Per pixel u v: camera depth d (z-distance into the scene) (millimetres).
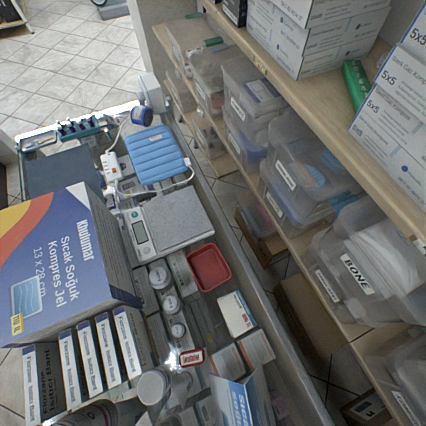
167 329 679
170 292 680
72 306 389
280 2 476
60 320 379
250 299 730
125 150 1039
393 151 402
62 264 421
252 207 1345
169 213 627
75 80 2340
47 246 437
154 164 718
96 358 395
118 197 1165
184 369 815
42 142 785
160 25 1526
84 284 405
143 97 805
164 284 537
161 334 631
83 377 397
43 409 371
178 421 632
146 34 1658
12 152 1805
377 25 516
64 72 2399
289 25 495
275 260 1399
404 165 393
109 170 716
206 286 575
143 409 636
